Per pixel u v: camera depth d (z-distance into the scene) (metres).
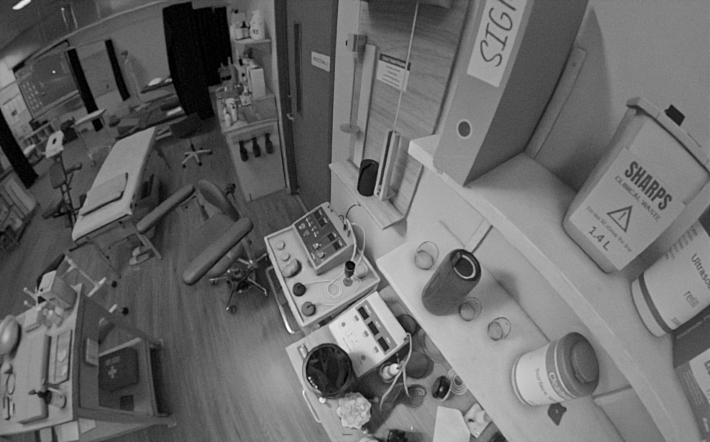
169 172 2.722
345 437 0.534
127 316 1.327
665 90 0.108
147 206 2.112
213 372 1.244
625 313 0.133
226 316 1.549
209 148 3.211
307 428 1.106
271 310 1.647
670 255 0.100
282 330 1.550
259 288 1.650
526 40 0.135
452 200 0.604
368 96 0.732
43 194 2.046
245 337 1.467
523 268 0.450
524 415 0.293
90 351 0.560
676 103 0.098
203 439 0.921
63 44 2.142
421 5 0.425
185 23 1.989
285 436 1.052
